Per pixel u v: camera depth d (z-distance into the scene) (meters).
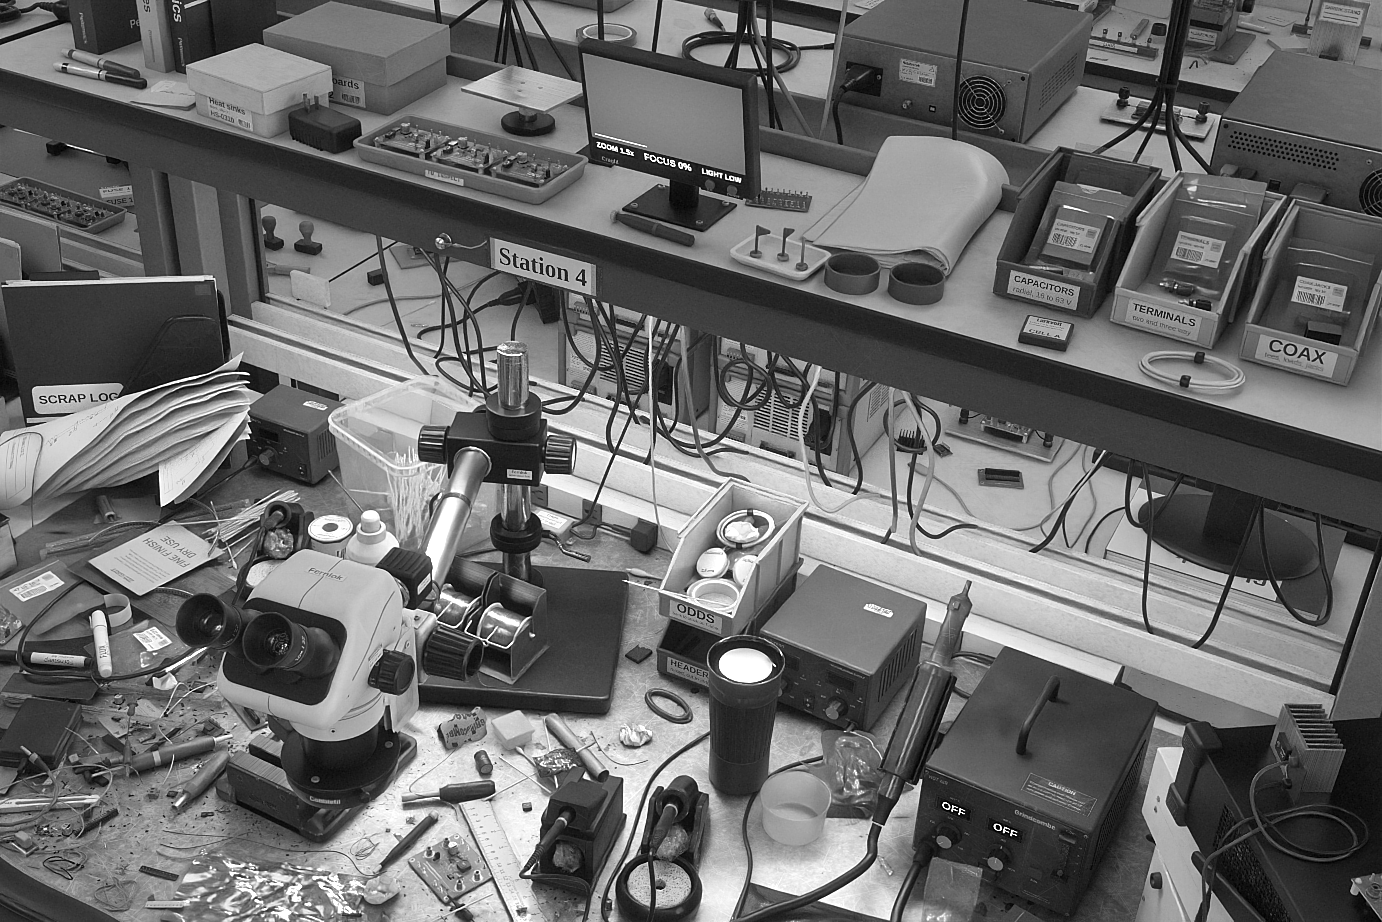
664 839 1.728
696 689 2.015
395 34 1.990
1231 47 4.177
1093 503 2.402
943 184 1.791
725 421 2.458
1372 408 1.479
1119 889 1.770
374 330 2.558
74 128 2.045
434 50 2.012
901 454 2.492
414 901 1.712
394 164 1.826
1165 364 1.531
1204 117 2.046
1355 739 1.500
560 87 1.933
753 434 2.444
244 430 2.250
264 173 1.922
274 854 1.758
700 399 2.539
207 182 1.975
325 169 1.856
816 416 2.208
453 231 1.824
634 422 2.373
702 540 2.042
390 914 1.696
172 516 2.271
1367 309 1.492
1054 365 1.529
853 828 1.829
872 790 1.865
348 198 1.877
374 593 1.508
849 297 1.618
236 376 2.295
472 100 2.022
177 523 2.213
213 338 2.338
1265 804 1.424
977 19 2.052
